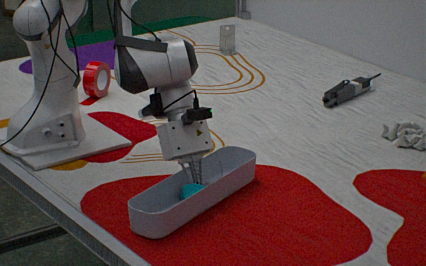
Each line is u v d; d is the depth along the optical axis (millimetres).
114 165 2434
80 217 2181
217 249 2046
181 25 5270
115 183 2338
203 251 2037
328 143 2572
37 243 3797
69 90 2484
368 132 2644
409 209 2222
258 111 2783
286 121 2714
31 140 2466
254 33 3494
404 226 2145
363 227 2140
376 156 2496
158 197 2188
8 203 4114
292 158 2481
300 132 2641
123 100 2858
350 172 2405
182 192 2256
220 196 2231
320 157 2488
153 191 2169
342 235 2106
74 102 2509
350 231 2123
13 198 4158
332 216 2187
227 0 5332
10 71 3092
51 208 2258
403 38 3049
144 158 2475
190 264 1988
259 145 2557
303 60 3214
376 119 2732
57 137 2496
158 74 2125
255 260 2004
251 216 2185
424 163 2457
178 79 2153
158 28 5198
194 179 2231
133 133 2627
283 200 2260
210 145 2245
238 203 2244
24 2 2363
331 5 3286
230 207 2225
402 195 2288
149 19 6090
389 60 3120
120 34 2130
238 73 3088
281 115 2756
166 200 2214
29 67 3130
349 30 3241
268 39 3428
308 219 2173
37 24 2328
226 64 3170
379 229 2132
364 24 3177
